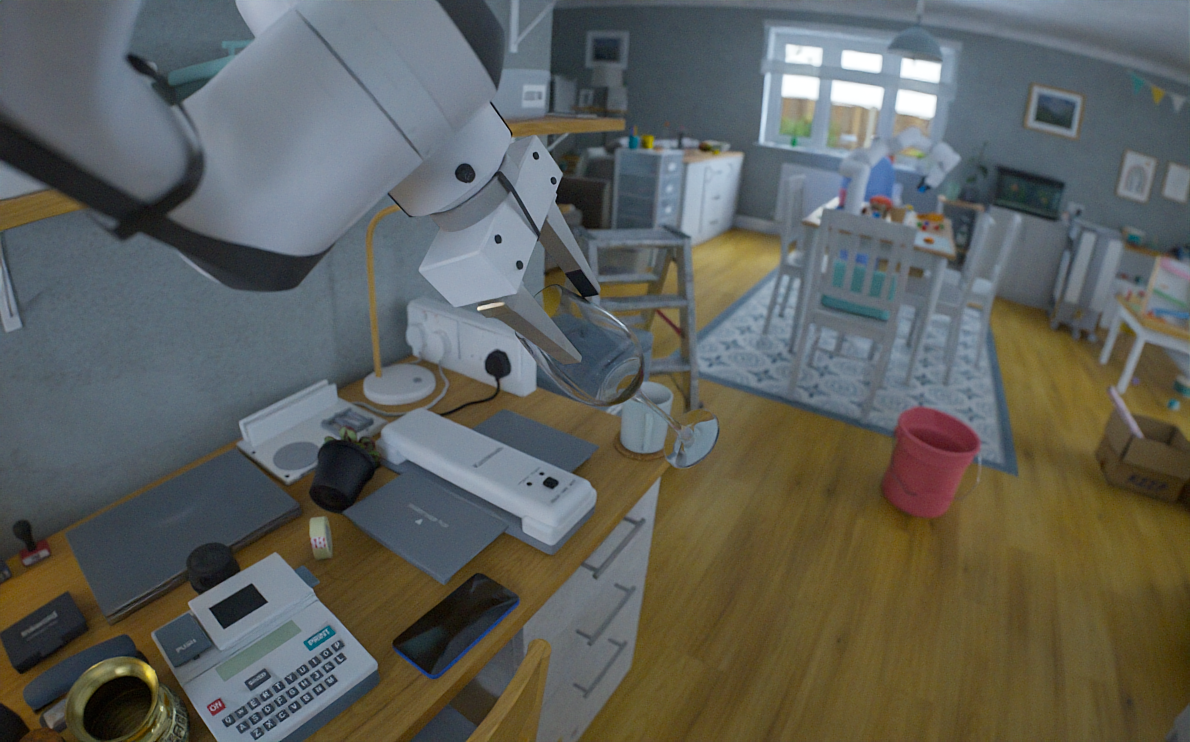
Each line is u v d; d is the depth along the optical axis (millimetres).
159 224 161
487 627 624
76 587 584
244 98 196
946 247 2629
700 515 1935
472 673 591
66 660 437
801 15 4944
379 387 1088
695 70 5724
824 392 2774
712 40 5504
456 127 251
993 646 1376
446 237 380
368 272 1026
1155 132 3542
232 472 813
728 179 5469
